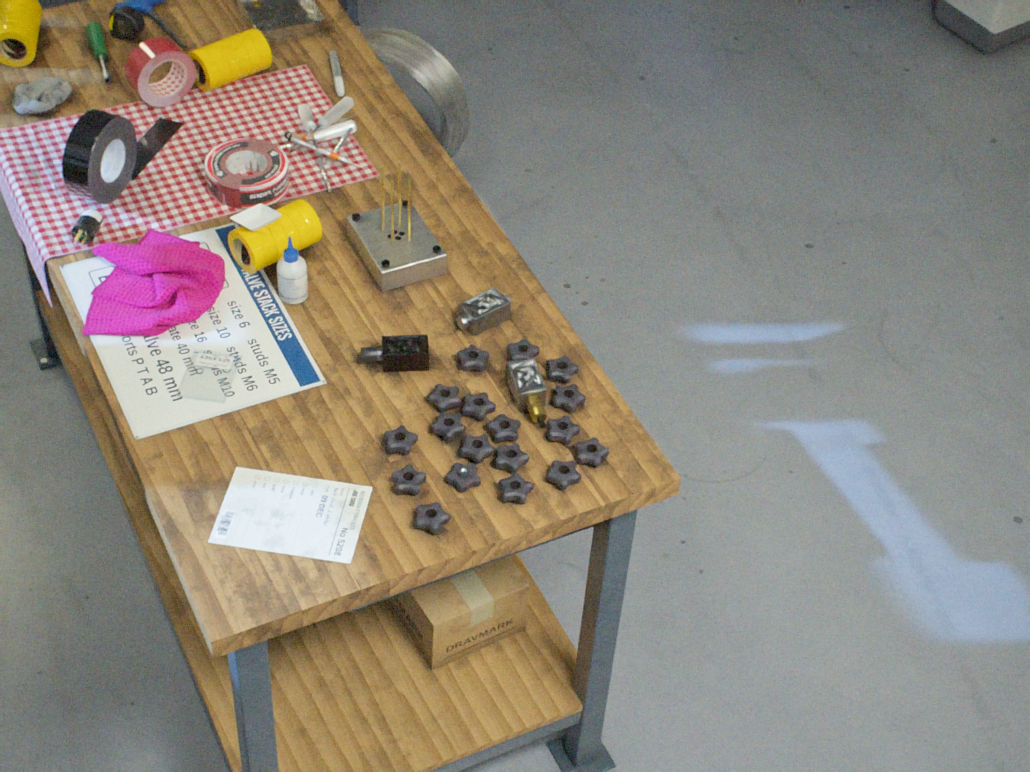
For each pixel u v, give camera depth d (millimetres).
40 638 3266
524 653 3026
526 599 2994
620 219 4254
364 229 2799
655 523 3540
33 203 2866
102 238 2817
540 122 4531
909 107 4653
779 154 4477
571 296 4038
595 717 2995
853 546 3521
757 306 4042
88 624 3293
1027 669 3323
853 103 4656
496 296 2703
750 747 3162
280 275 2684
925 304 4075
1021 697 3275
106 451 3327
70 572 3381
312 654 3004
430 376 2622
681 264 4140
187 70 3062
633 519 2590
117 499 3521
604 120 4551
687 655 3303
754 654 3313
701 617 3370
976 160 4494
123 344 2638
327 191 2936
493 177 4352
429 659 2981
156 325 2653
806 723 3206
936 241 4247
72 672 3214
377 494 2443
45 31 3235
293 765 2844
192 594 2301
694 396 3814
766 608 3395
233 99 3112
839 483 3646
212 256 2763
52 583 3360
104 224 2843
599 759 3118
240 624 2269
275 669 2979
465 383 2614
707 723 3194
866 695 3258
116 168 2878
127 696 3181
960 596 3442
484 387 2610
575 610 3367
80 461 3591
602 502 2452
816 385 3858
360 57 3230
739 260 4161
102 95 3101
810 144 4514
